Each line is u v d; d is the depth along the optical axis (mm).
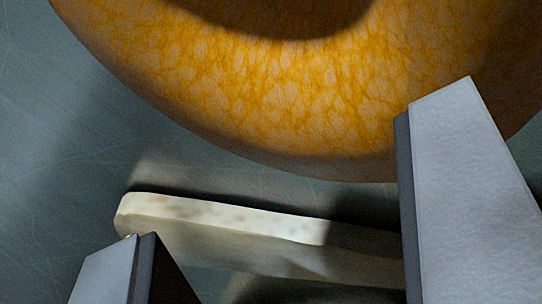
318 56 193
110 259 139
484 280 108
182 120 211
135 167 310
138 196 313
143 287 134
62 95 300
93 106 298
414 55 178
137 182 314
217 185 301
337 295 315
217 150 291
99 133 305
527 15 168
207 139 213
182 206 306
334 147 199
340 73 191
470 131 122
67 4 200
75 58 288
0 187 343
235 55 199
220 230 300
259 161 212
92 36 204
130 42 201
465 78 128
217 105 204
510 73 175
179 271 142
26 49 293
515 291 106
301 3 195
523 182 114
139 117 294
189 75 202
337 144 198
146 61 203
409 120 128
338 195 285
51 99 303
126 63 205
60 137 313
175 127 291
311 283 316
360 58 187
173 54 201
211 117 206
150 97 210
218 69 200
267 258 300
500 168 117
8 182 339
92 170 318
